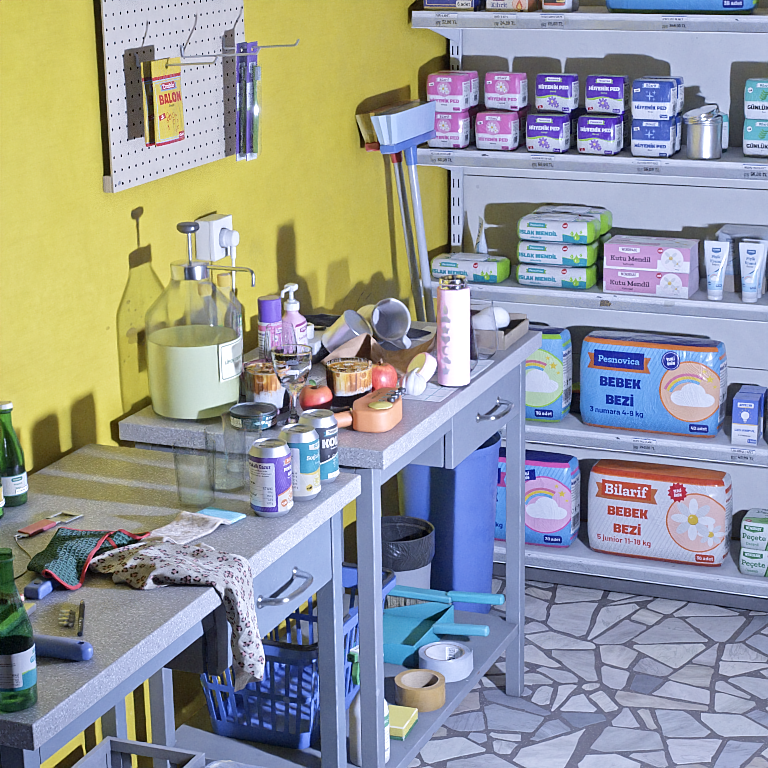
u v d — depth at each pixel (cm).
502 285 461.5
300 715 349.7
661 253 443.9
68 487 302.5
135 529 282.6
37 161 306.3
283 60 389.9
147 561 262.1
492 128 452.2
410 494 447.9
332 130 416.8
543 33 466.7
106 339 332.3
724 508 456.5
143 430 333.2
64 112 312.6
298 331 362.0
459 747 391.4
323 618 310.4
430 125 440.8
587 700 412.4
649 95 434.8
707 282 442.4
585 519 501.6
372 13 432.1
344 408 331.4
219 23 357.0
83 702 228.5
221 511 288.2
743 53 448.6
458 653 387.7
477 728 399.9
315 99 406.7
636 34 457.5
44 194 309.1
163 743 352.8
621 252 447.6
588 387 461.3
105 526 284.1
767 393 468.8
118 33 322.4
